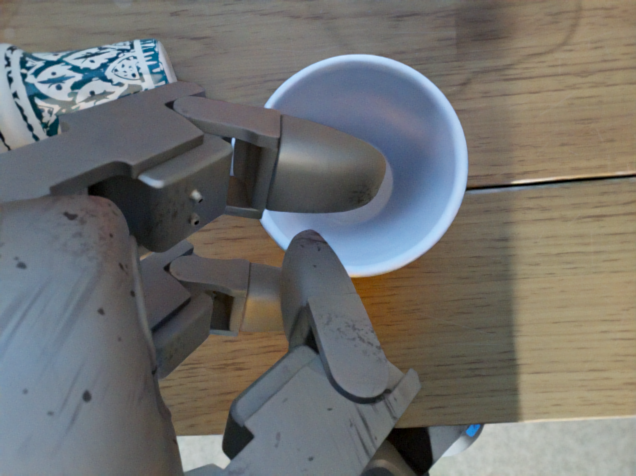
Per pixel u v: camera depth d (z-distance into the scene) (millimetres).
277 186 107
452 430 433
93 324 55
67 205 65
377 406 87
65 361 51
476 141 253
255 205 113
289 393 84
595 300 255
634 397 257
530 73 248
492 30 248
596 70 245
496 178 254
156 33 262
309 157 104
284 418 80
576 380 259
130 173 81
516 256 256
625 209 250
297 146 103
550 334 258
